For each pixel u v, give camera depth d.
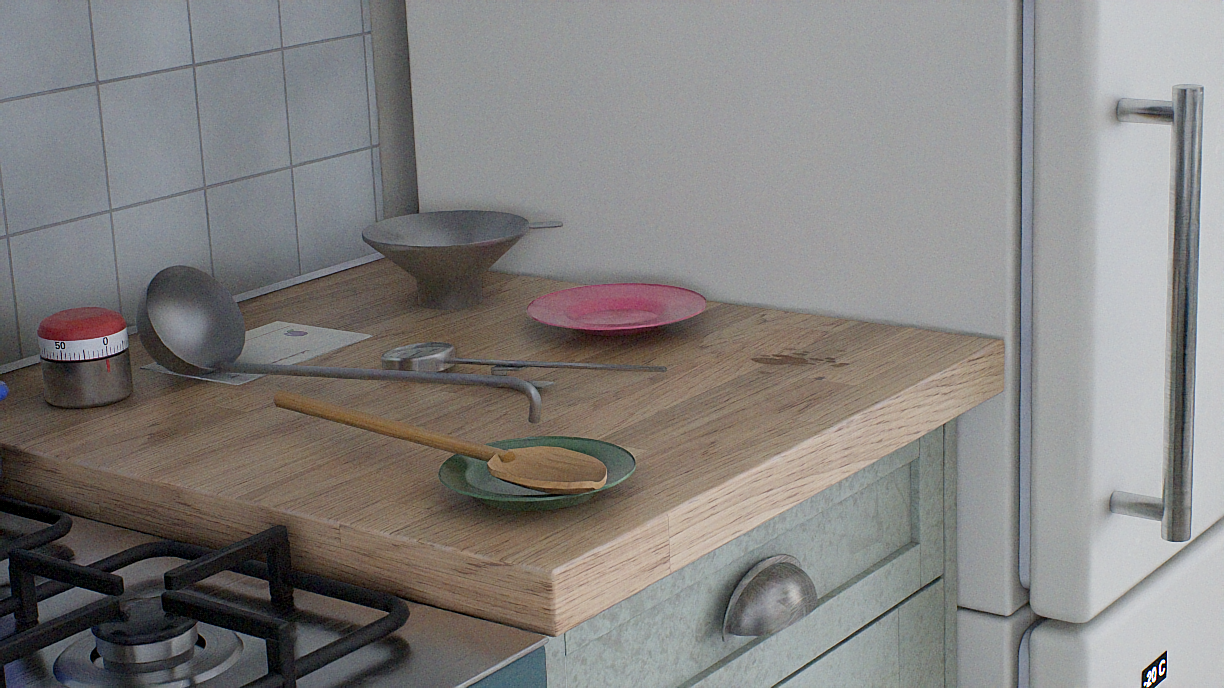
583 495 1.298
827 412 1.464
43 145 1.653
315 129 1.885
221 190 1.806
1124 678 1.734
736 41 1.725
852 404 1.479
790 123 1.713
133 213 1.733
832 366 1.571
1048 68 1.572
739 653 1.454
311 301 1.825
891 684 1.628
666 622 1.387
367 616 1.235
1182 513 1.632
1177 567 1.809
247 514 1.341
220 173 1.802
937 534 1.658
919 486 1.627
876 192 1.681
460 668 1.160
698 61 1.751
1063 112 1.573
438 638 1.200
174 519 1.384
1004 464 1.670
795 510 1.484
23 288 1.655
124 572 1.319
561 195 1.867
